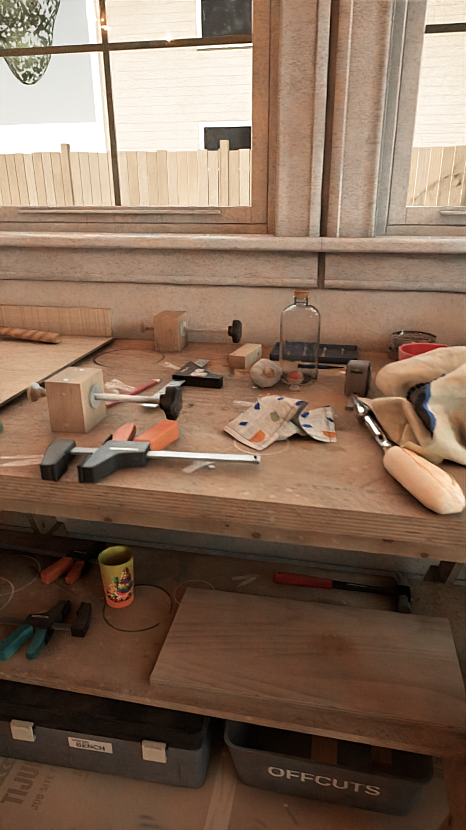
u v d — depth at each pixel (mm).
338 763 1259
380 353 1322
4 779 1232
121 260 1400
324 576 1407
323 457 799
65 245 1380
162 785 1219
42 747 1234
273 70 1258
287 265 1323
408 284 1287
